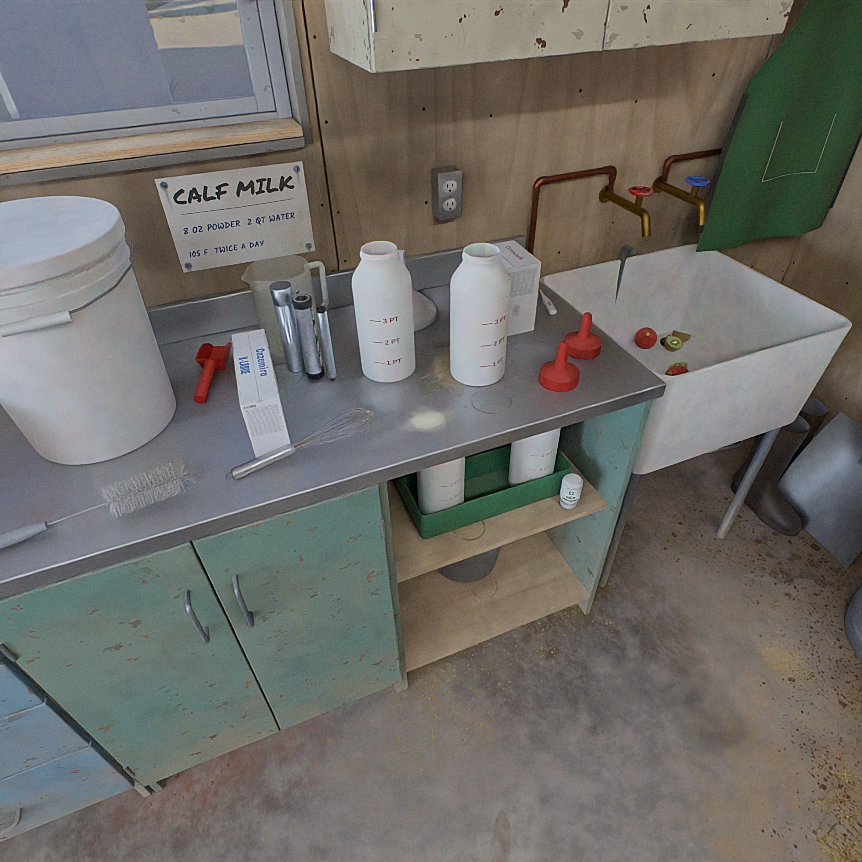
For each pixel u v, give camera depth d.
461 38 0.941
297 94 1.146
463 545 1.386
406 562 1.352
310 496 0.982
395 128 1.262
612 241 1.689
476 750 1.489
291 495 0.965
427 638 1.613
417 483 1.385
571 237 1.623
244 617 1.114
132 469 1.019
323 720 1.555
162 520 0.928
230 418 1.122
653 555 1.941
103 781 1.274
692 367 1.817
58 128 1.095
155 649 1.071
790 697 1.574
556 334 1.330
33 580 0.865
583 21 0.999
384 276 1.057
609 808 1.384
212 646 1.131
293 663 1.279
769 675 1.622
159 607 1.007
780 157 1.633
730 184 1.632
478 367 1.149
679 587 1.845
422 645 1.598
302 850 1.334
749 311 1.684
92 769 1.229
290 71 1.136
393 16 0.886
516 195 1.476
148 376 1.029
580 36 1.013
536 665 1.658
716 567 1.899
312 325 1.134
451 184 1.340
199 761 1.382
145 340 1.009
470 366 1.151
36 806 1.233
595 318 1.810
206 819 1.385
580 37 1.014
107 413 0.983
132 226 1.181
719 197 1.650
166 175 1.149
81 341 0.892
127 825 1.379
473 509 1.396
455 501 1.377
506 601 1.697
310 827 1.368
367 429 1.088
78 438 0.988
